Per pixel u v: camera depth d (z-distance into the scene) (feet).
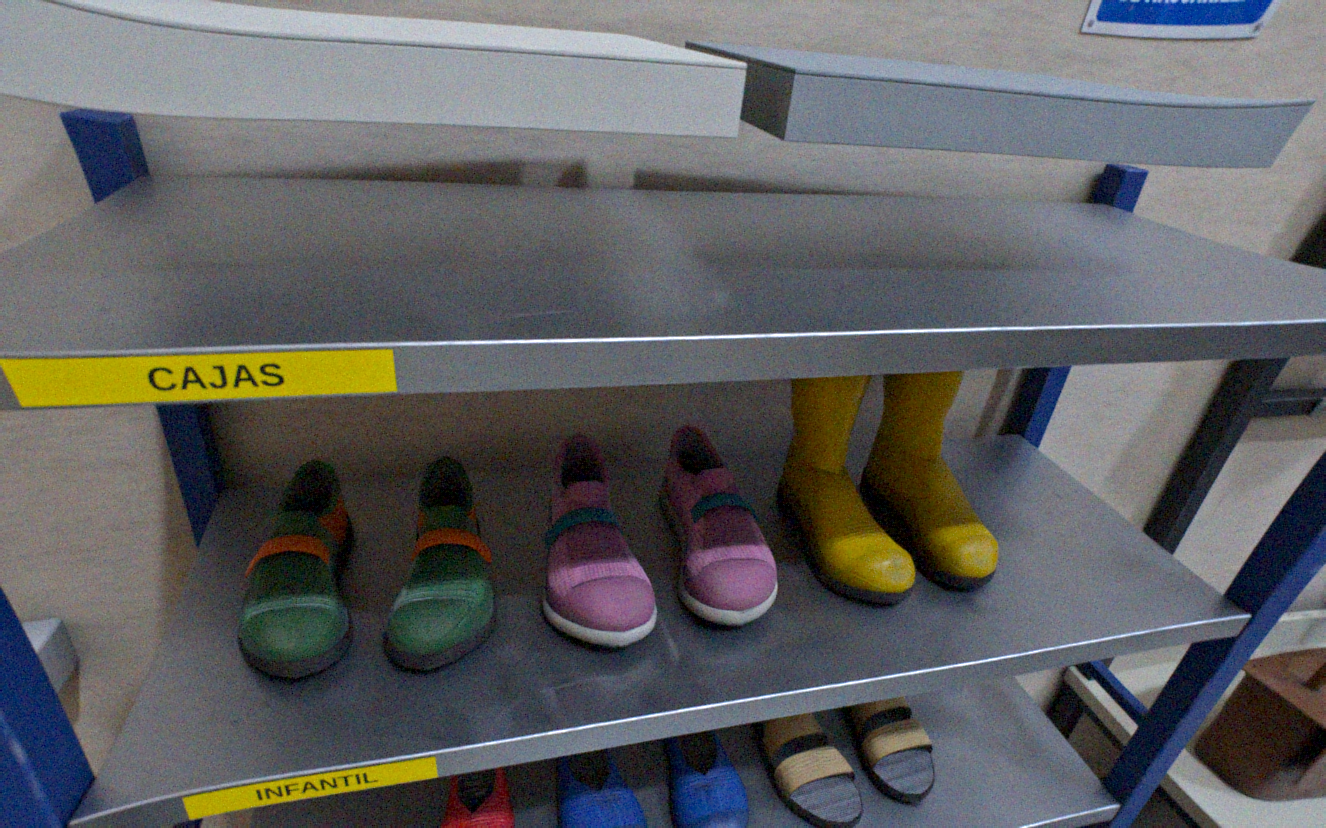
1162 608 2.222
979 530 2.246
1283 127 1.545
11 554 2.342
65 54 0.974
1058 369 2.955
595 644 1.838
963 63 2.334
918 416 2.332
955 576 2.166
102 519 2.356
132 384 1.032
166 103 1.022
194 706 1.631
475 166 2.112
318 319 1.154
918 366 1.393
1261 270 1.978
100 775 1.488
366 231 1.572
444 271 1.399
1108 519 2.620
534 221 1.765
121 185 1.800
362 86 1.087
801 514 2.330
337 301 1.224
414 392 1.153
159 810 1.465
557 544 1.977
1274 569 2.171
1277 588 2.172
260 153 1.952
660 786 2.628
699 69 1.227
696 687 1.808
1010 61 2.370
